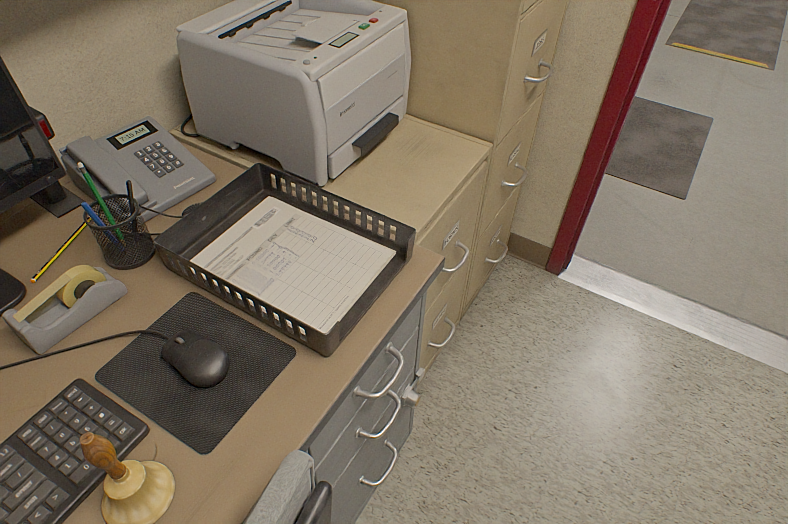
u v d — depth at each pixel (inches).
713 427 59.39
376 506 52.73
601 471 55.67
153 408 27.89
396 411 38.73
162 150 40.59
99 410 27.12
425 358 59.78
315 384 29.22
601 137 58.69
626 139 98.78
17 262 34.98
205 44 39.50
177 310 32.39
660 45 127.53
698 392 62.42
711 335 67.98
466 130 49.81
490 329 68.07
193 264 31.78
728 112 106.68
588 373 63.87
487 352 65.63
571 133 60.79
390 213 41.81
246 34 44.31
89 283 31.11
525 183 68.48
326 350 29.75
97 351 30.37
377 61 42.65
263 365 29.85
